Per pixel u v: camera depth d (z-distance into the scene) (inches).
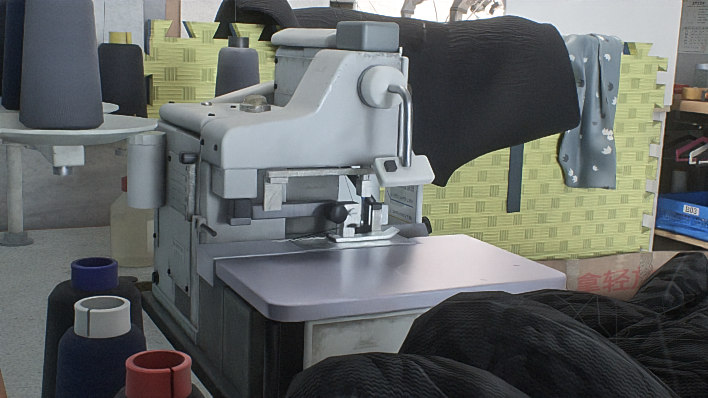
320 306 21.33
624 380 7.55
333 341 21.75
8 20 29.41
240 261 24.80
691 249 182.75
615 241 68.39
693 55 185.26
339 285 22.78
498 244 63.55
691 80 186.00
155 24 50.27
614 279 67.47
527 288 24.02
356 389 5.77
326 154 26.48
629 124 66.94
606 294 67.32
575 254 66.86
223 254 25.51
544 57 59.19
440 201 60.75
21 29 29.18
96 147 40.75
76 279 19.58
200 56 51.72
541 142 63.63
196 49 51.54
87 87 24.80
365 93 26.18
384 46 26.82
